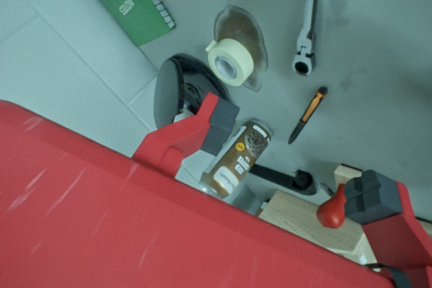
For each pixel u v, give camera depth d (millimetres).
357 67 186
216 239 51
